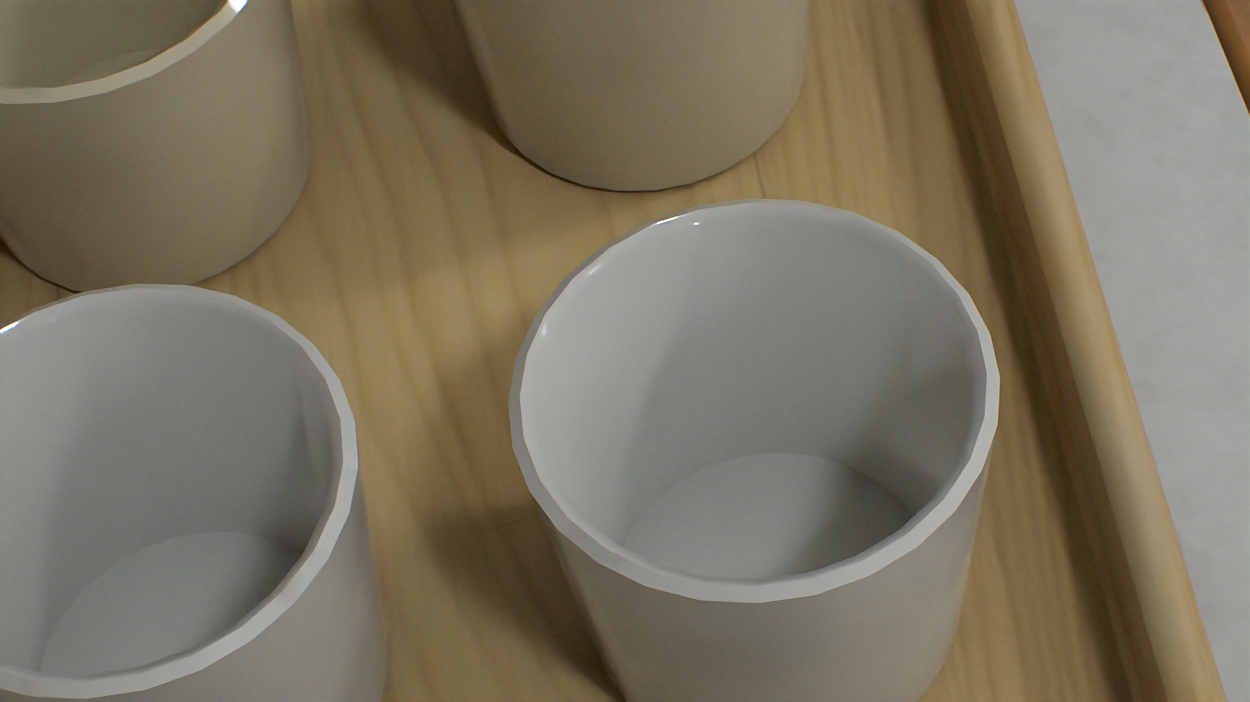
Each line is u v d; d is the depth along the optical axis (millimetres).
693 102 444
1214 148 474
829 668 375
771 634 362
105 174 426
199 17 476
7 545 401
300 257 461
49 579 413
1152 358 449
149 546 425
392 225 464
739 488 425
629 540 421
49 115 412
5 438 393
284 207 462
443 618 420
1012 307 447
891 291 390
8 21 465
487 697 412
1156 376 447
